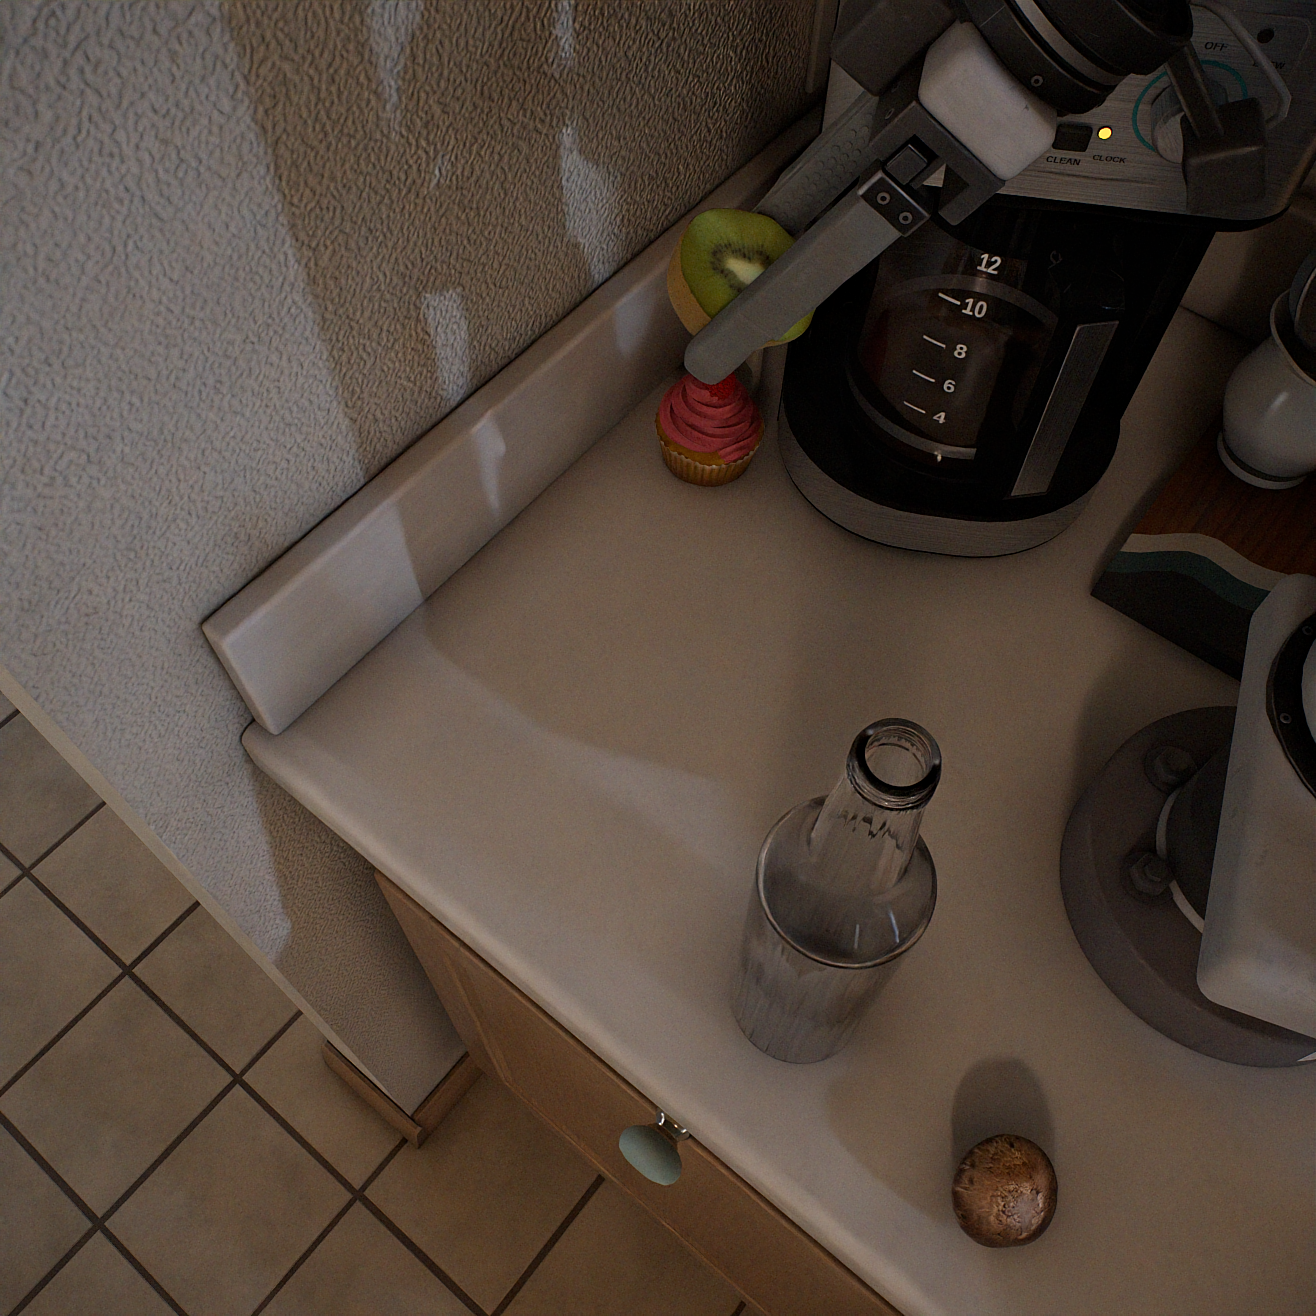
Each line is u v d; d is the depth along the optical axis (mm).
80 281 422
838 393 720
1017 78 346
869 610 702
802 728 663
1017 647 690
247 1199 1379
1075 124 468
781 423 738
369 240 525
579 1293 1336
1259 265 770
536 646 687
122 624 536
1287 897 423
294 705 649
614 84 601
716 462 718
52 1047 1461
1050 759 655
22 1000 1488
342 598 628
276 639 601
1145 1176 550
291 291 505
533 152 580
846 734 661
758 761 652
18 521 459
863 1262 535
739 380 778
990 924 609
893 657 686
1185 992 546
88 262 420
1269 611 497
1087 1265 532
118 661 548
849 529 718
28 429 439
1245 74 441
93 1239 1357
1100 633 696
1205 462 742
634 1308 1329
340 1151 1406
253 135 445
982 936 605
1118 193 491
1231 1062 573
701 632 693
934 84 344
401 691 671
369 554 625
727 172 741
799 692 674
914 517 687
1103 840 582
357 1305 1328
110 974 1506
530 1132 1419
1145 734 611
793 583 710
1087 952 596
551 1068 998
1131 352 677
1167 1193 547
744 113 718
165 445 497
